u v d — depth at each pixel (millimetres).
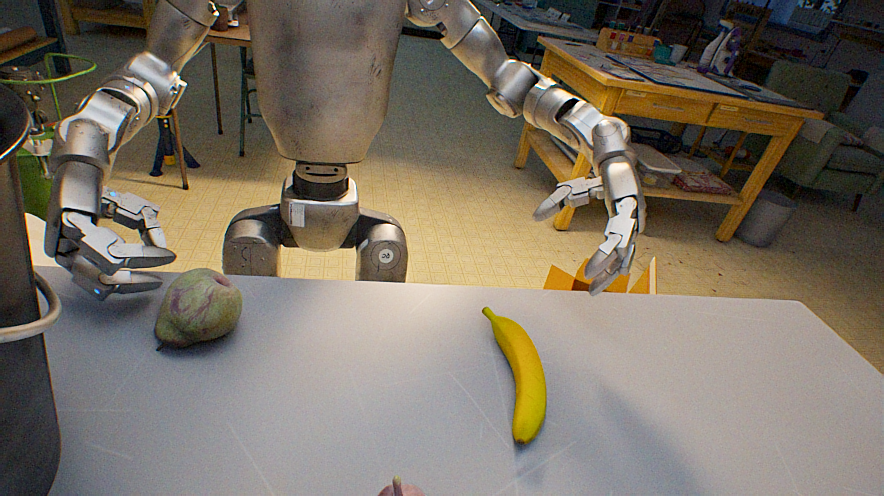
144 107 552
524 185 2818
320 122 661
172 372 429
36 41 2829
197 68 3663
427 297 582
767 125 2186
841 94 3589
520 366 473
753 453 462
